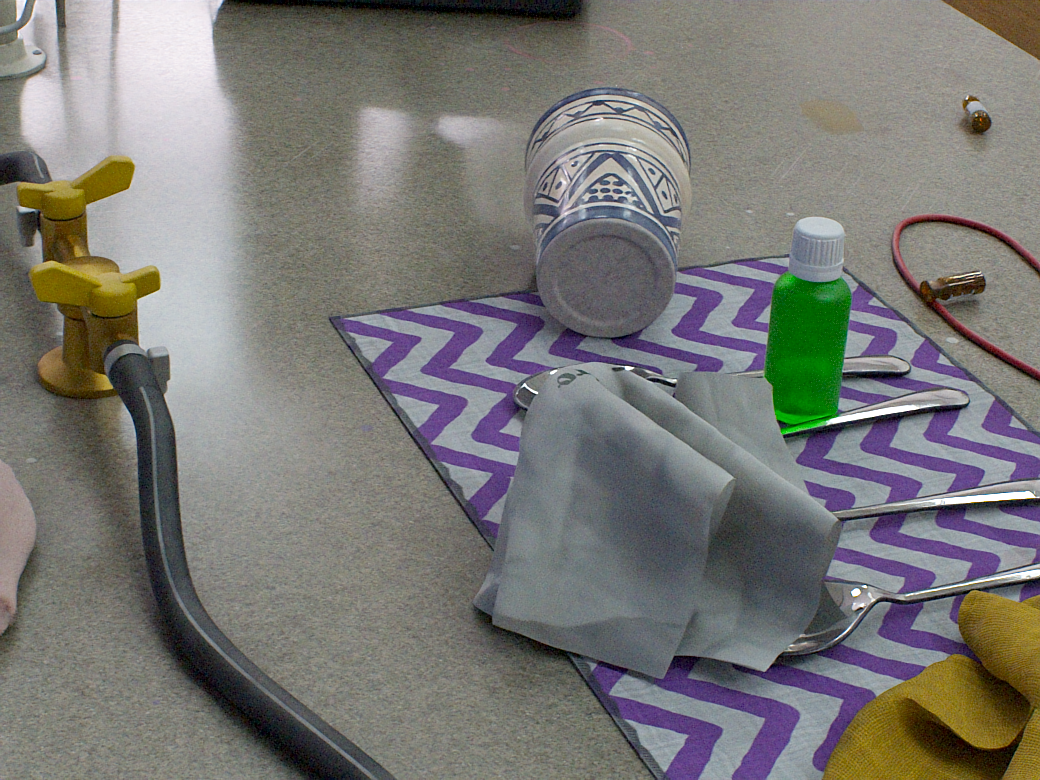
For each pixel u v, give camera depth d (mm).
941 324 1031
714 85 1297
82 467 888
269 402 941
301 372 966
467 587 823
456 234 1098
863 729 720
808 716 758
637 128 1023
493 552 845
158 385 855
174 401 939
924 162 1206
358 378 963
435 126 1223
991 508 882
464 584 825
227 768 723
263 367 969
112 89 1258
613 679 773
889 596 805
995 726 740
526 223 1113
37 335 988
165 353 876
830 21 1409
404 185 1149
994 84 1321
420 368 970
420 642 791
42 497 867
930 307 1046
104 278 888
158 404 840
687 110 1259
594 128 1021
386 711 754
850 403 956
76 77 1274
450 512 869
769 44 1365
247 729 742
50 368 949
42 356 970
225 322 1005
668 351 992
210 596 811
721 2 1433
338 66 1302
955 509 881
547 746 740
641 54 1339
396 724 748
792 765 733
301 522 858
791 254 913
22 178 1032
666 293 984
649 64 1324
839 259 908
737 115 1255
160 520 805
